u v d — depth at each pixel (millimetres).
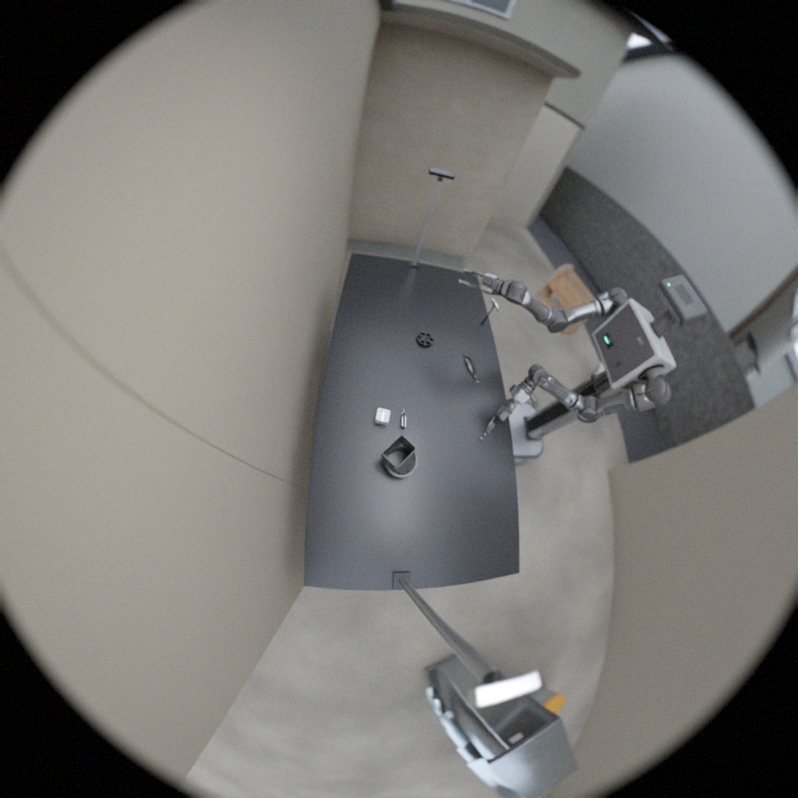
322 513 771
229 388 446
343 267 2356
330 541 735
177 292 239
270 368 697
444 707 701
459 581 741
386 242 2687
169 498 242
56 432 73
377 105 1203
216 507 379
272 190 430
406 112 1275
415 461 844
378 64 806
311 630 1065
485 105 1124
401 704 862
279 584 717
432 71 865
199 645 194
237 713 541
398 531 791
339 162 1026
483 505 879
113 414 151
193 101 86
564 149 2320
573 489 1787
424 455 924
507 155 1574
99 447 128
